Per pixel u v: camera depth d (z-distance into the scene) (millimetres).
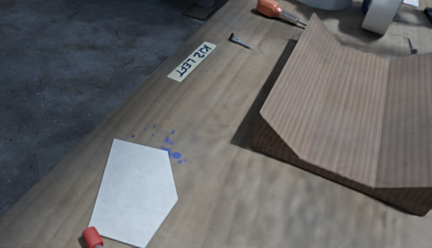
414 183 398
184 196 397
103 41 2049
